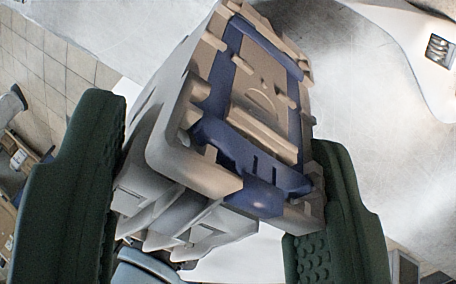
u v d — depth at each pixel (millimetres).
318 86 143
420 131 137
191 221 71
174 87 51
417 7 90
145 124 58
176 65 67
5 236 1803
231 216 78
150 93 85
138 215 80
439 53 90
